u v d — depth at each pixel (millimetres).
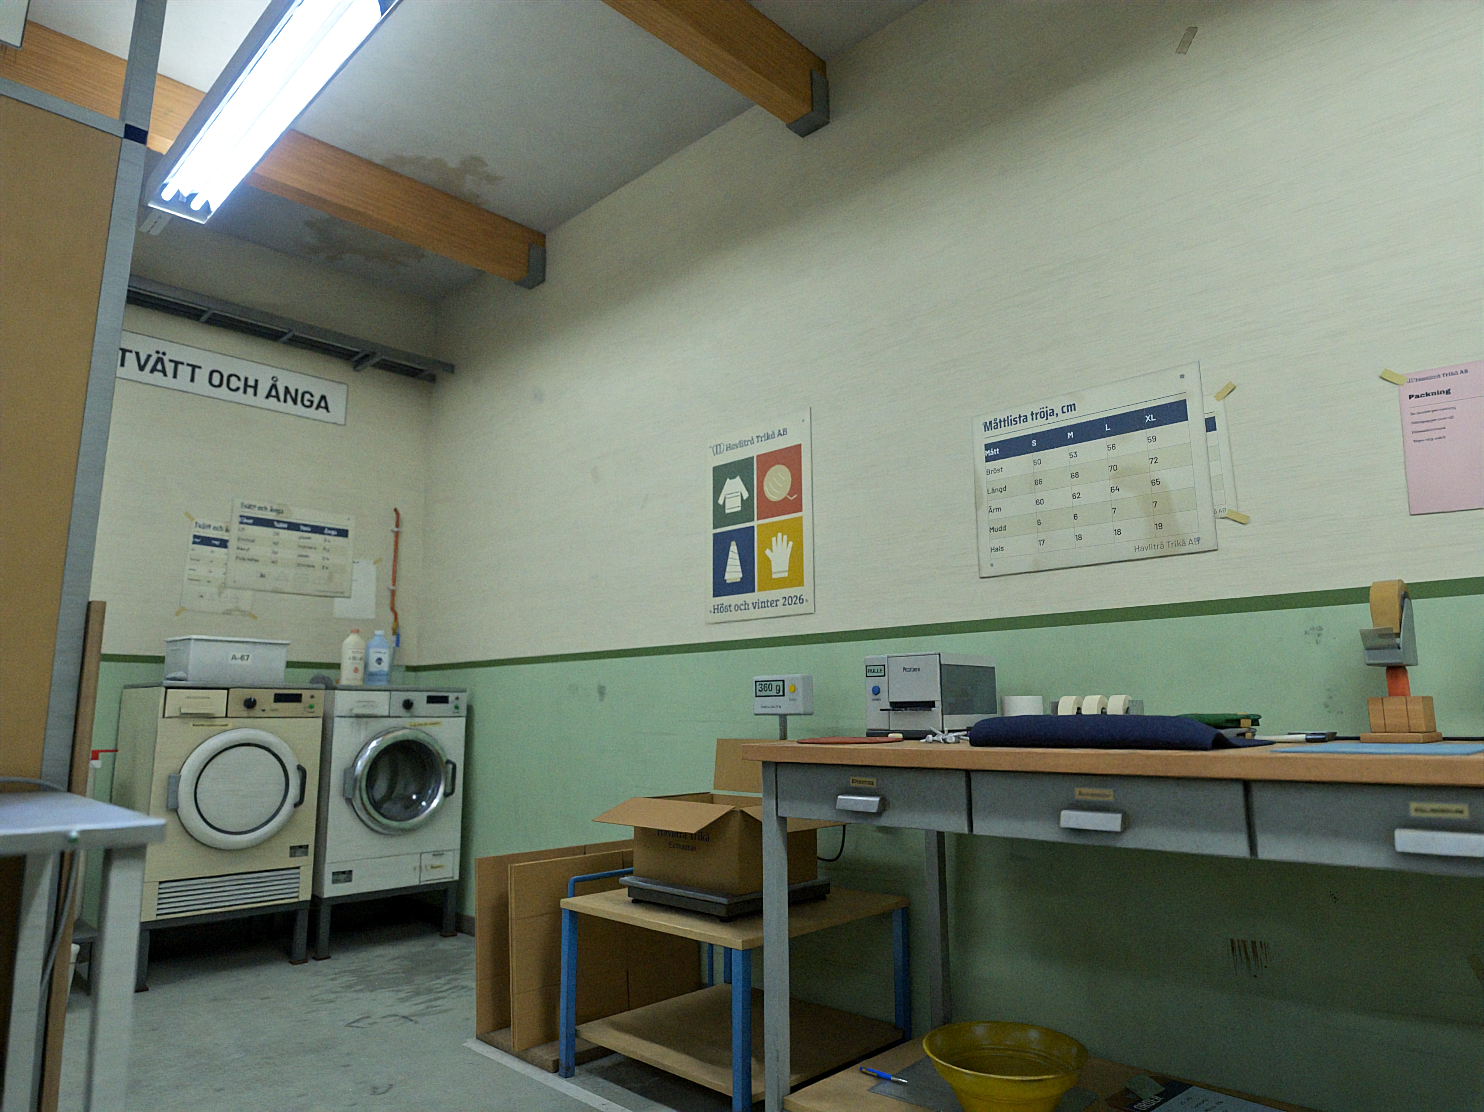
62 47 3006
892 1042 2549
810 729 2904
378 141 3646
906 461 2777
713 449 3369
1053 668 2376
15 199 1483
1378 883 1837
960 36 2829
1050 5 2620
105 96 3085
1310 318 2055
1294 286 2086
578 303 4113
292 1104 2283
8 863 1371
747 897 2297
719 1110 2261
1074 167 2508
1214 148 2249
